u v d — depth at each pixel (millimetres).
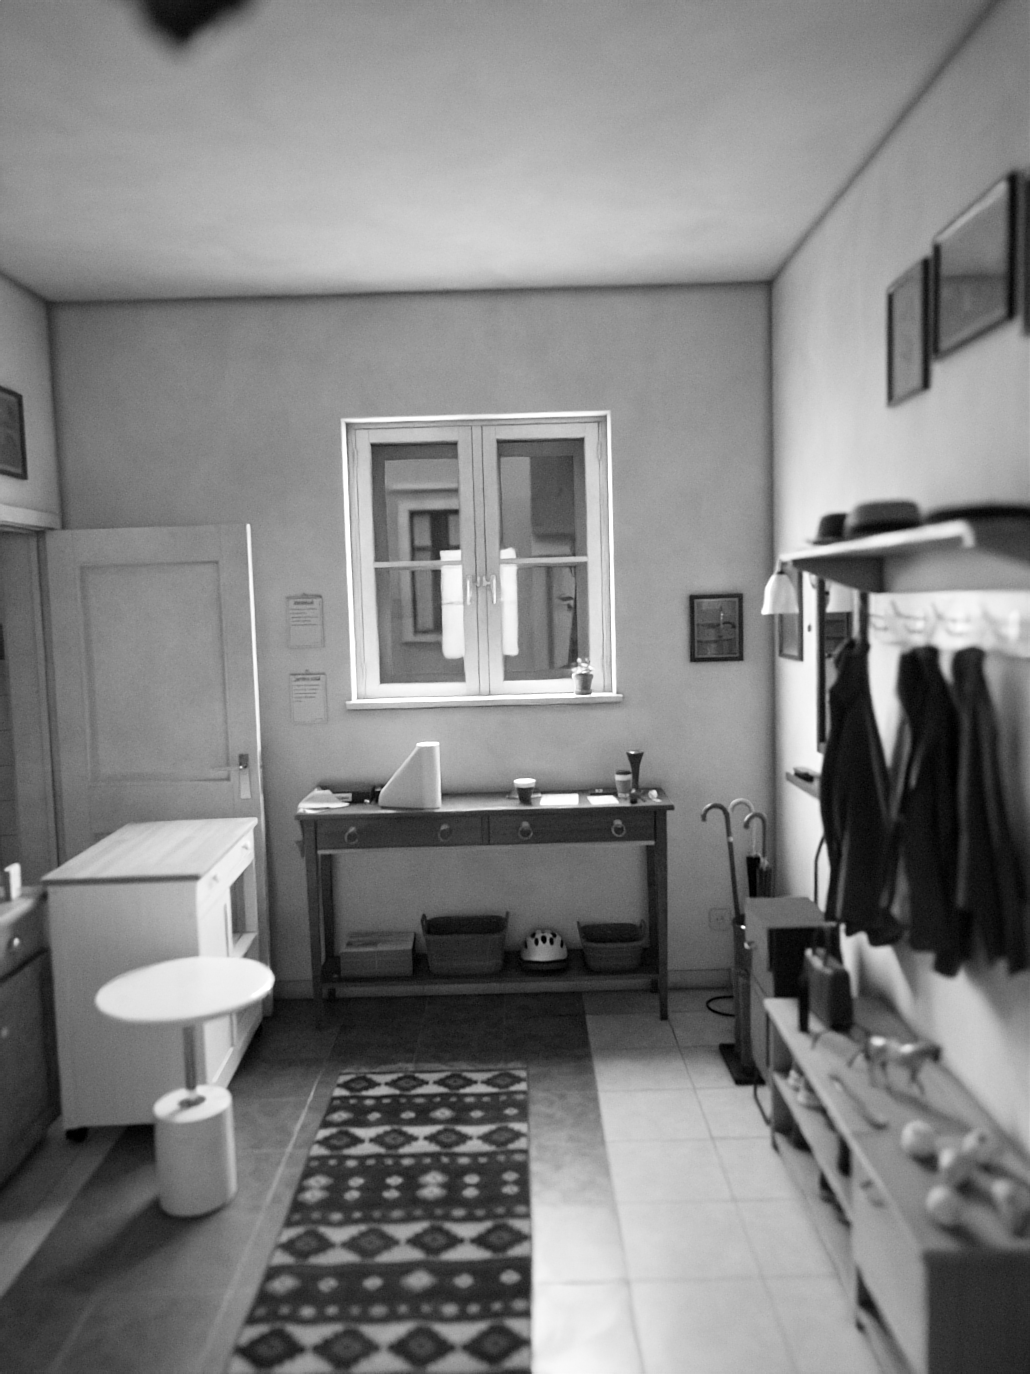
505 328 4221
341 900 4418
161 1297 2542
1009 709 2256
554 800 4147
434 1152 3166
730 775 4372
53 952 3228
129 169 2960
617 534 4289
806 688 3848
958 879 2462
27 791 4248
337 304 4214
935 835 2451
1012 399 2204
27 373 4013
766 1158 3090
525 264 3897
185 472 4270
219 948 3511
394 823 4045
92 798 4197
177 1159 2860
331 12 2204
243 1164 3138
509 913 4422
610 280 4123
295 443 4260
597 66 2459
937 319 2552
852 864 2897
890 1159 2230
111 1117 3282
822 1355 2287
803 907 3350
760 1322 2396
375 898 4417
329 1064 3805
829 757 2968
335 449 4262
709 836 4394
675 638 4325
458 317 4218
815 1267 2586
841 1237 2609
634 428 4254
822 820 3015
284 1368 2285
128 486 4275
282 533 4290
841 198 3290
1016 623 2169
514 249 3726
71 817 4206
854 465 3236
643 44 2367
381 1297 2512
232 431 4256
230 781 4169
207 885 3356
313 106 2617
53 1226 2851
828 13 2262
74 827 4209
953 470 2509
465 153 2917
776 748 4325
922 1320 1956
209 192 3139
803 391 3778
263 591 4310
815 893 3425
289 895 4416
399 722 4355
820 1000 2934
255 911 4047
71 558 4118
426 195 3210
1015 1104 2280
